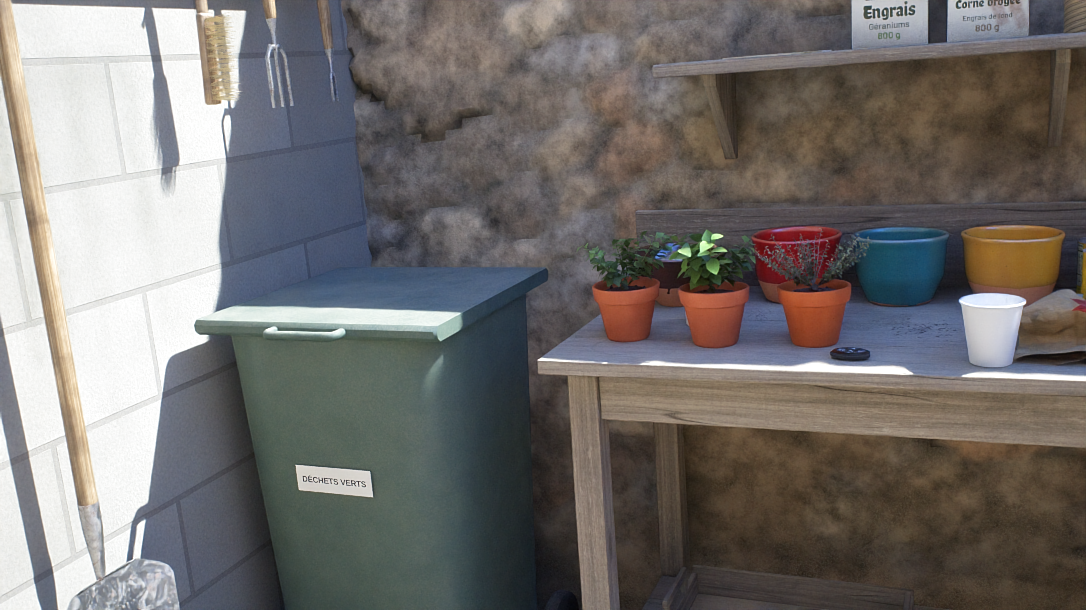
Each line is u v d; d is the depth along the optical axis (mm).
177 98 1957
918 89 2024
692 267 1695
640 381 1744
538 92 2318
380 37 2433
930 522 2216
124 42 1834
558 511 2563
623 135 2275
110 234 1813
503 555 2081
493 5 2312
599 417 1783
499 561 2065
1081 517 2103
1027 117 1961
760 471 2332
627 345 1801
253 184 2165
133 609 1759
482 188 2433
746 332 1825
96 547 1685
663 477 2284
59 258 1714
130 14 1846
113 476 1829
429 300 1949
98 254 1789
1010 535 2160
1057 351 1529
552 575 2615
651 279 1825
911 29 1878
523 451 2151
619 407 1770
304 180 2328
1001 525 2159
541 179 2380
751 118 2165
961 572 2214
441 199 2473
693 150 2216
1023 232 1927
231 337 1990
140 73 1870
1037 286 1812
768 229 2090
